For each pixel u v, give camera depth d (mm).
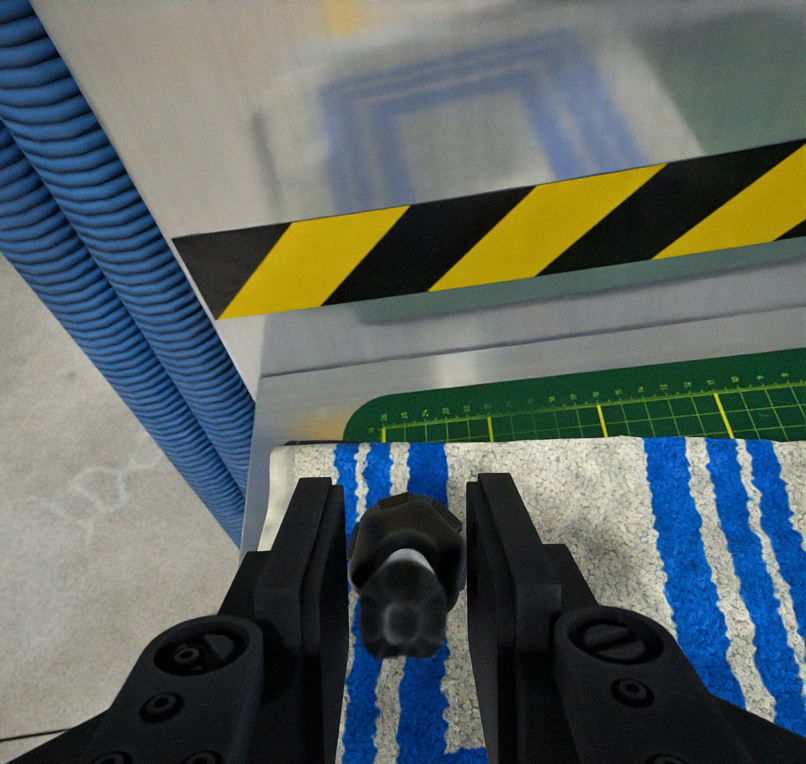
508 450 290
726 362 332
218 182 277
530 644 82
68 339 1740
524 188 285
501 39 239
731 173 286
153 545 1373
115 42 235
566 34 239
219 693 68
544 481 287
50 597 1343
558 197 290
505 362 354
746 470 281
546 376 345
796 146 279
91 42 235
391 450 299
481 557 98
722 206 299
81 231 341
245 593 96
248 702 68
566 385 336
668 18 238
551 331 356
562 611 90
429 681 252
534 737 77
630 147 274
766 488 277
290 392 362
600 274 326
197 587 1309
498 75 248
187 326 391
